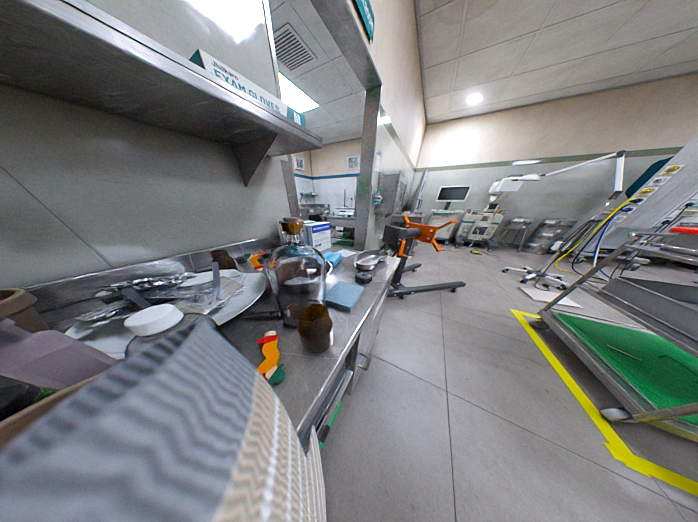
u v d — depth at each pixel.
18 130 0.224
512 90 1.949
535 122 2.269
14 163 0.228
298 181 4.120
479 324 1.118
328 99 2.159
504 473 0.502
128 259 0.346
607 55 1.478
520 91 1.965
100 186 0.291
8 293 0.211
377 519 0.427
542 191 2.566
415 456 0.534
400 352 0.903
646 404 0.563
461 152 2.791
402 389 0.725
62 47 0.158
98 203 0.295
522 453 0.543
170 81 0.202
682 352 0.744
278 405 0.064
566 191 2.448
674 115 1.803
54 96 0.235
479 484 0.482
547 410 0.657
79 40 0.151
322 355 0.203
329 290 0.330
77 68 0.184
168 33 0.303
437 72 1.692
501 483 0.484
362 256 0.541
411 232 1.118
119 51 0.162
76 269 0.296
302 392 0.164
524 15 1.171
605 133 2.057
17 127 0.223
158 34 0.295
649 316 0.644
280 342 0.221
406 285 1.632
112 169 0.296
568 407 0.667
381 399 0.687
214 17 0.346
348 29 0.709
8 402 0.093
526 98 2.094
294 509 0.058
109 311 0.223
